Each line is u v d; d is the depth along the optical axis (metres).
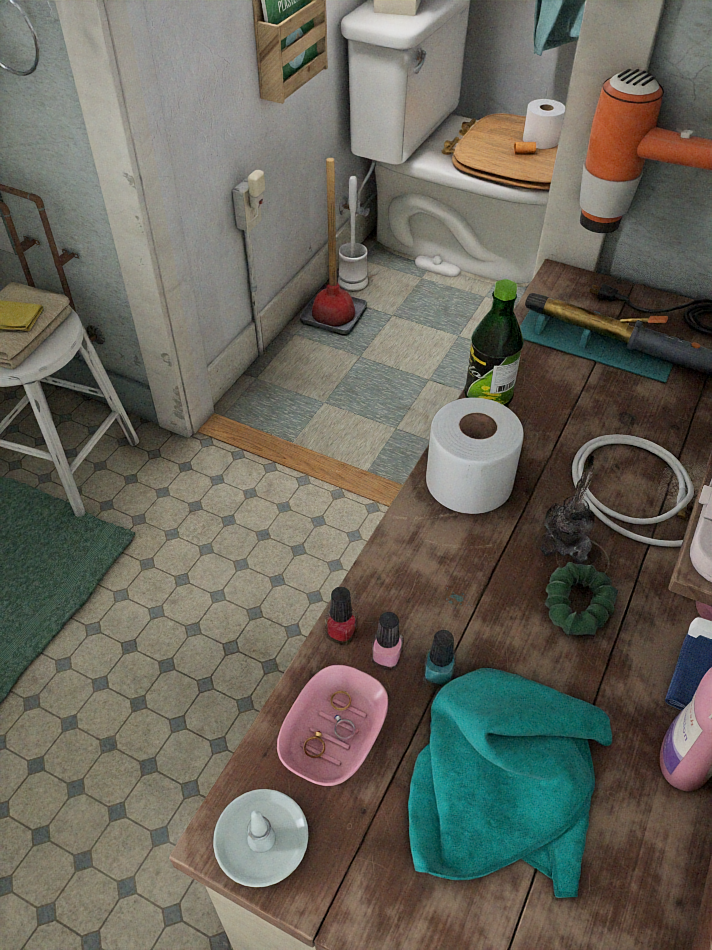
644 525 1.024
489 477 0.985
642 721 0.854
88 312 2.153
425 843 0.761
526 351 1.242
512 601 0.950
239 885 0.748
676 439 1.123
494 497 1.019
